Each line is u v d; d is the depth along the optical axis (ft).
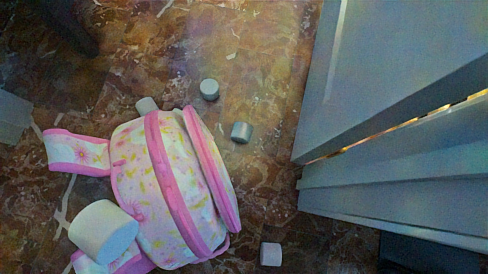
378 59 1.153
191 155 1.306
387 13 1.291
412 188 0.947
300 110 2.720
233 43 2.906
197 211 1.207
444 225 0.776
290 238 2.403
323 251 2.379
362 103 1.203
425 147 0.928
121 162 1.183
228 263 2.341
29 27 2.914
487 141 0.659
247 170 2.554
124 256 1.133
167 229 1.178
